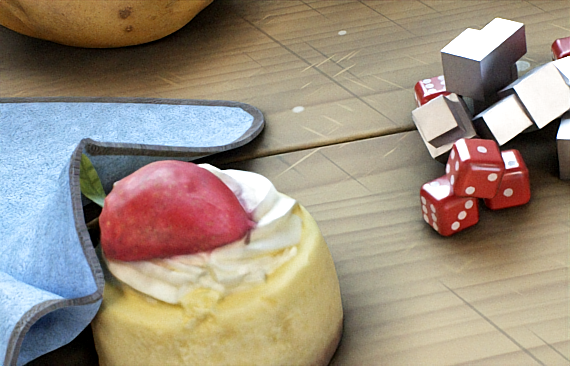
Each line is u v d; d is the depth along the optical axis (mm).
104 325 503
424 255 551
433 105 564
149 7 675
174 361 491
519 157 561
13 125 664
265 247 489
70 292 510
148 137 639
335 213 579
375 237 564
